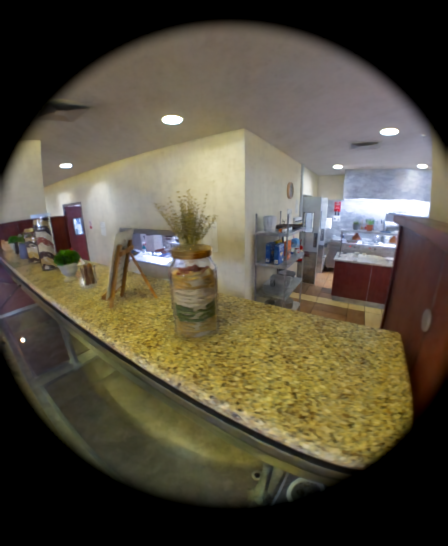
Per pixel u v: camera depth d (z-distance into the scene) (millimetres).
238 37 892
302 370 366
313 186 5796
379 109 1623
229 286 2971
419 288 420
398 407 268
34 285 795
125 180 3630
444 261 301
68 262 812
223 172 2595
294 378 349
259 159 2736
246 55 1057
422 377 301
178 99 1586
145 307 615
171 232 3263
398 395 290
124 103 1560
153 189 3307
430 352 296
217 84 1386
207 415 351
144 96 1485
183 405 384
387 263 3628
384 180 4591
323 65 1104
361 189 4904
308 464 260
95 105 1512
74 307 610
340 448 226
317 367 371
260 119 2063
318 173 5838
